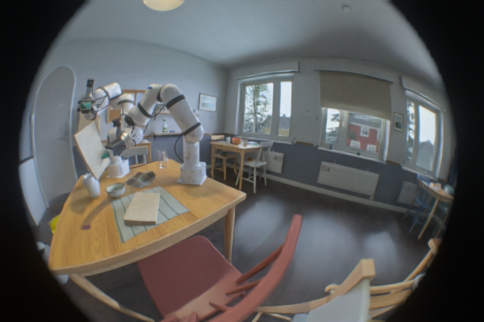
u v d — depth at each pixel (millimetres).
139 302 244
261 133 2853
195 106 2485
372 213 1134
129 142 391
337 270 549
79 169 849
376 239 654
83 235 113
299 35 1170
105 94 328
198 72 2286
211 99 2760
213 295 267
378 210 1145
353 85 1301
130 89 1338
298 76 1937
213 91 2754
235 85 2883
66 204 142
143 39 1068
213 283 321
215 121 3030
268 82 2499
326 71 1548
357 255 602
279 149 2477
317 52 1459
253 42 1610
